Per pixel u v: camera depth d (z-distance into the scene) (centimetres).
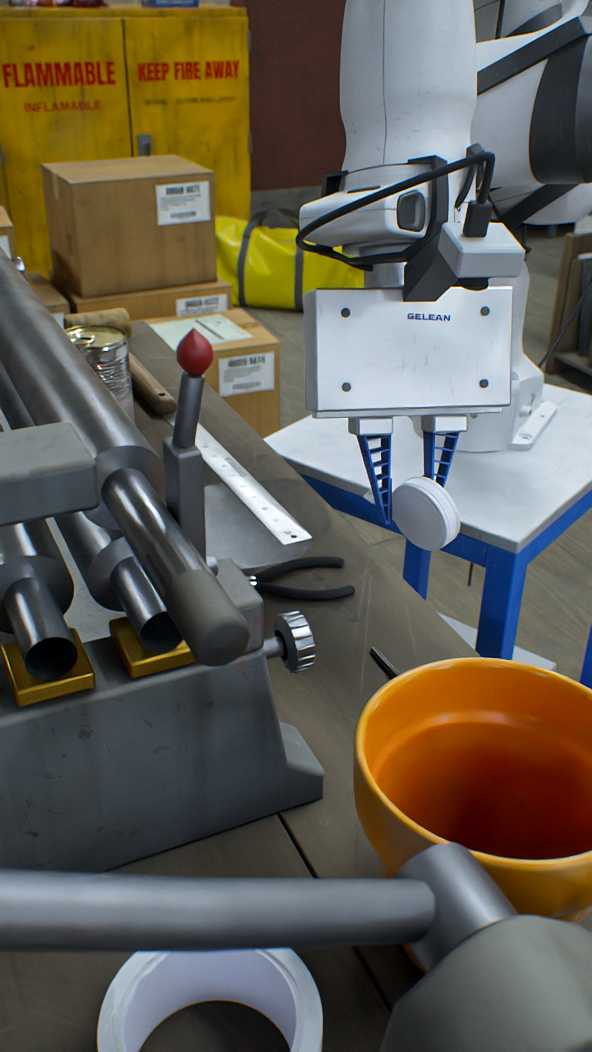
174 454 45.9
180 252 269.6
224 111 414.3
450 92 58.3
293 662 54.9
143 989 44.9
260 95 481.3
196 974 47.1
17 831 50.7
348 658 72.4
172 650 50.0
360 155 60.0
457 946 33.4
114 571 52.7
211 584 41.0
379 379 62.8
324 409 62.5
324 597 78.5
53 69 379.3
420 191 57.4
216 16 397.9
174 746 52.5
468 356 63.7
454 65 58.2
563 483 114.8
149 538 44.5
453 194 59.5
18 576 50.7
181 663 50.3
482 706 52.6
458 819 54.6
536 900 40.7
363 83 58.9
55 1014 47.7
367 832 45.0
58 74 380.8
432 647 73.7
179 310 273.1
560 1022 29.9
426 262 56.2
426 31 57.3
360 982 49.3
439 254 53.8
